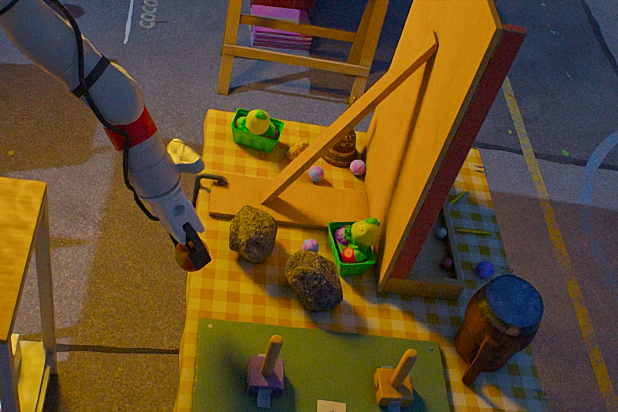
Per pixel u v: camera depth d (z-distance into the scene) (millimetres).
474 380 1377
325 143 1464
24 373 1864
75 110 2761
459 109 1164
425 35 1386
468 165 1835
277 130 1695
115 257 2349
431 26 1357
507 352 1340
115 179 2572
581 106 3497
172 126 2813
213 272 1449
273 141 1671
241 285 1442
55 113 2729
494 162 3076
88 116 2754
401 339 1420
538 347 2463
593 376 2430
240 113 1725
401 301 1499
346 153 1722
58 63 979
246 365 1311
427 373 1380
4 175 2480
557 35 3907
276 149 1727
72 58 984
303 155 1518
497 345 1318
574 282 2701
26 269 1410
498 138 3193
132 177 1149
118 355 2121
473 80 1124
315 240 1562
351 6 3670
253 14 3275
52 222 2390
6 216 1454
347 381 1332
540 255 2761
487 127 3229
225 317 1385
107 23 3161
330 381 1325
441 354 1432
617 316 2634
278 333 1371
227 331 1350
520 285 1349
